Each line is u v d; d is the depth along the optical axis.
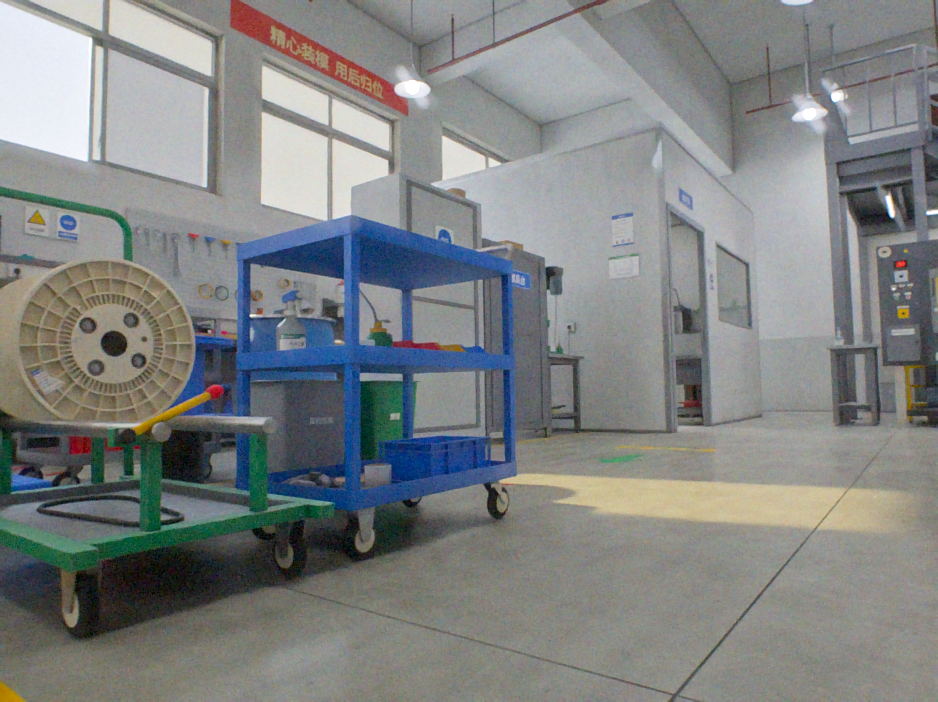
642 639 0.979
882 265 6.003
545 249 6.415
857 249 9.688
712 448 4.101
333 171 6.743
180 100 5.380
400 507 2.158
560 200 6.331
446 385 4.272
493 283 4.774
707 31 9.287
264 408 2.040
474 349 2.018
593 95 9.159
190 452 2.203
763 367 10.444
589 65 8.307
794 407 10.140
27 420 1.427
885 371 9.411
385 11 7.055
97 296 1.427
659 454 3.781
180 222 5.171
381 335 1.647
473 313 4.561
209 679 0.861
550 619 1.073
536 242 6.482
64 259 4.479
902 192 7.928
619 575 1.322
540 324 5.317
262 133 6.076
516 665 0.894
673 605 1.131
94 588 1.010
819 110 6.129
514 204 6.663
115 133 4.930
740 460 3.389
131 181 4.887
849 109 9.815
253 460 1.265
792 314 10.208
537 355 5.262
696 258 9.002
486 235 6.868
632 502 2.181
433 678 0.857
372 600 1.187
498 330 4.802
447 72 7.614
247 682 0.851
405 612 1.119
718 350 6.892
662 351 5.647
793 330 10.191
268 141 6.128
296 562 1.327
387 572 1.373
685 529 1.745
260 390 2.050
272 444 2.019
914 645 0.931
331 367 1.602
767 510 1.992
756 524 1.790
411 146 7.589
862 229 9.503
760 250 10.537
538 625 1.046
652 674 0.857
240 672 0.882
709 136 9.708
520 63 8.232
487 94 8.973
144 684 0.847
